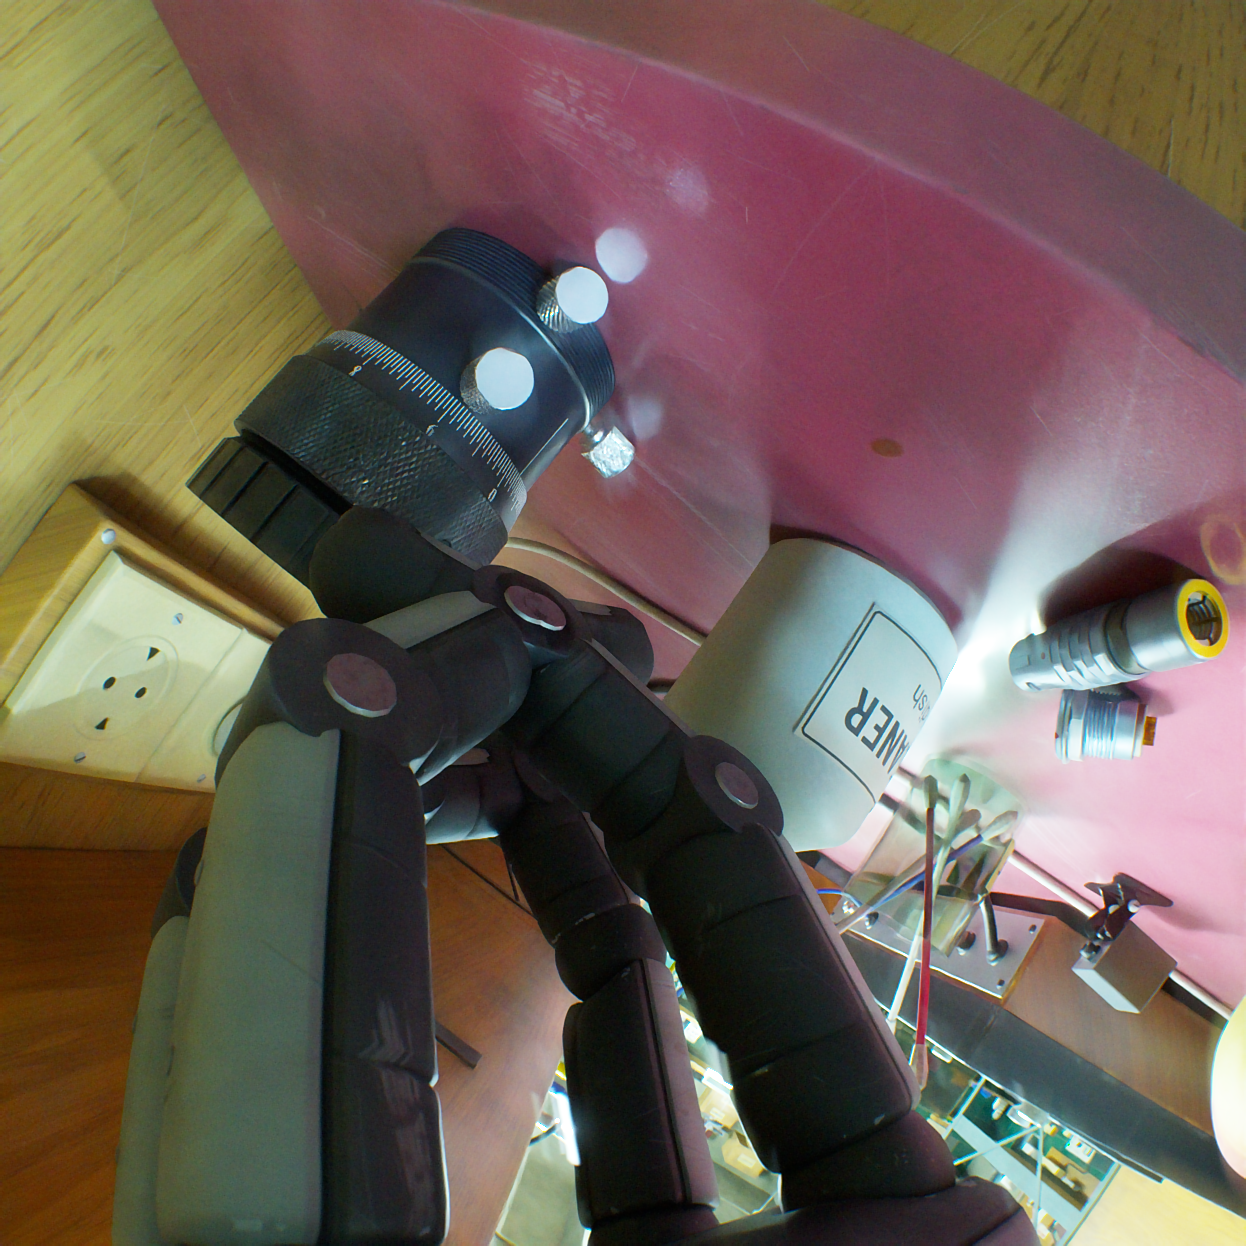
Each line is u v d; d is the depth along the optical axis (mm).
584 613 104
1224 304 72
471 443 146
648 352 154
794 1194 61
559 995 660
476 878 915
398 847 54
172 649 248
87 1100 171
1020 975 301
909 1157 59
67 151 138
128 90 141
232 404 251
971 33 103
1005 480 116
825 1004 70
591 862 121
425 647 74
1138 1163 266
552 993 652
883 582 163
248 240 211
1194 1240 1157
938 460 124
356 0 100
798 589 168
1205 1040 282
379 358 139
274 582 340
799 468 157
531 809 126
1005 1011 295
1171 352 74
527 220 137
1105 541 110
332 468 132
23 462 183
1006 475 115
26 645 192
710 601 273
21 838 260
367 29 107
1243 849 155
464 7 92
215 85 150
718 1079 5171
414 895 52
